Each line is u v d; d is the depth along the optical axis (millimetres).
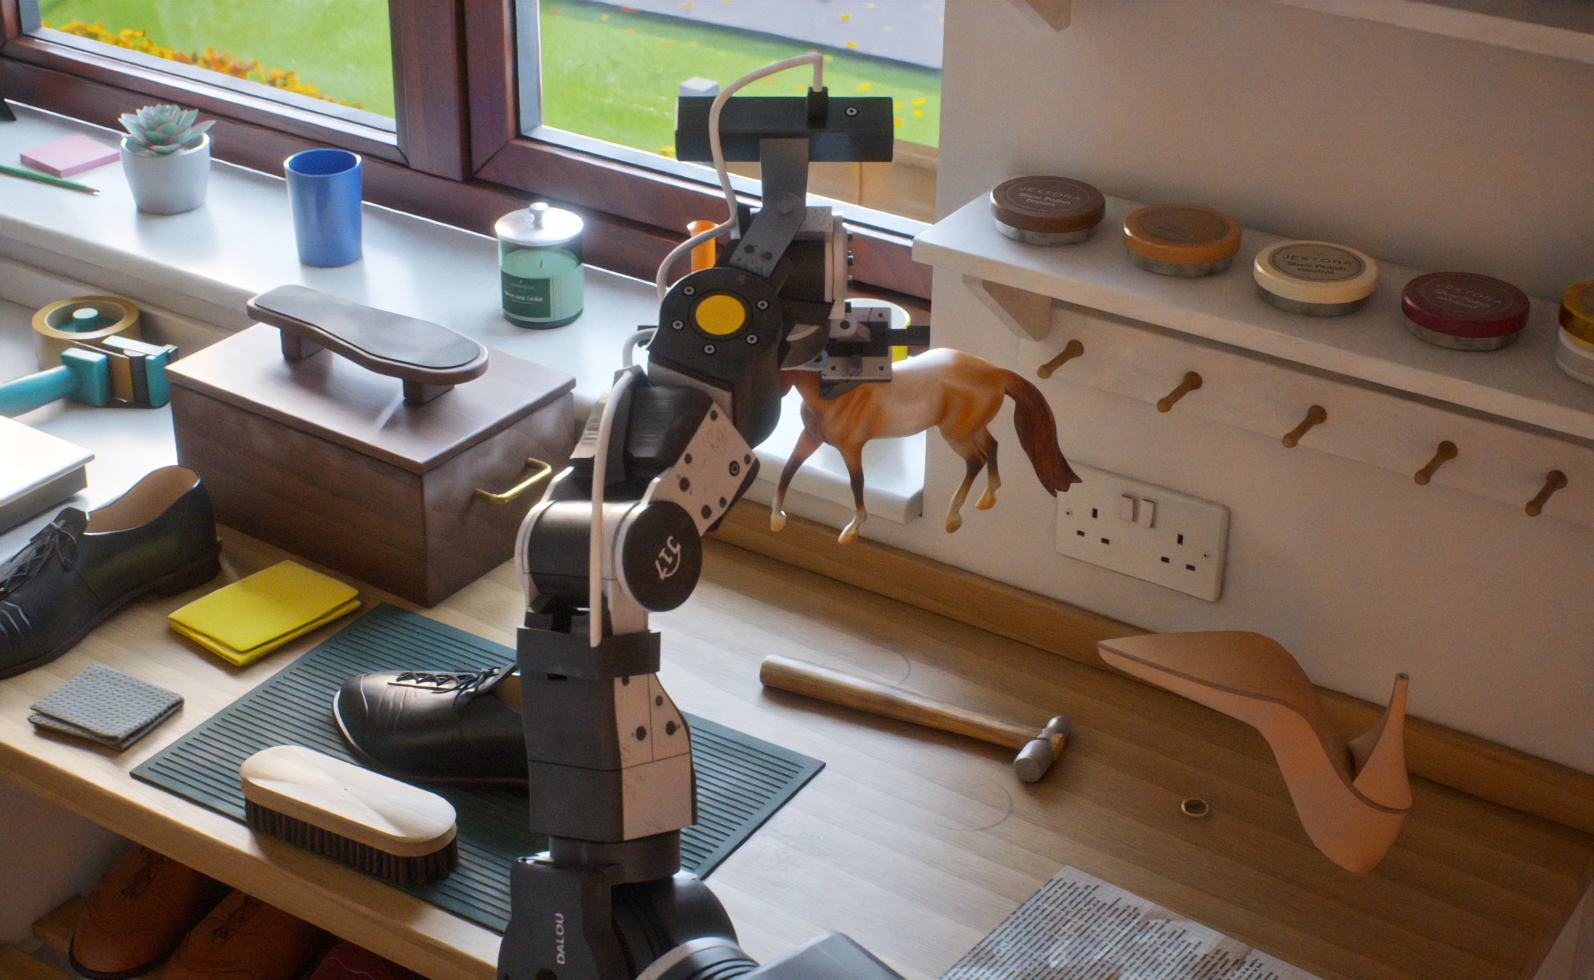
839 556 2206
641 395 1347
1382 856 1779
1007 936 1791
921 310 2345
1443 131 1767
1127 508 2023
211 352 2278
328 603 2143
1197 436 1976
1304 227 1855
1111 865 1866
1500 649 1904
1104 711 2045
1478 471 1833
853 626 2154
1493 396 1648
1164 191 1907
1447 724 1955
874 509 2151
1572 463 1790
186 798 1923
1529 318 1743
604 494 1353
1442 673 1940
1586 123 1709
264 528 2257
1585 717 1887
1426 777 1965
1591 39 1501
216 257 2555
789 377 1613
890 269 2360
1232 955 1776
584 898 1278
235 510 2271
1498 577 1881
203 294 2515
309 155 2543
